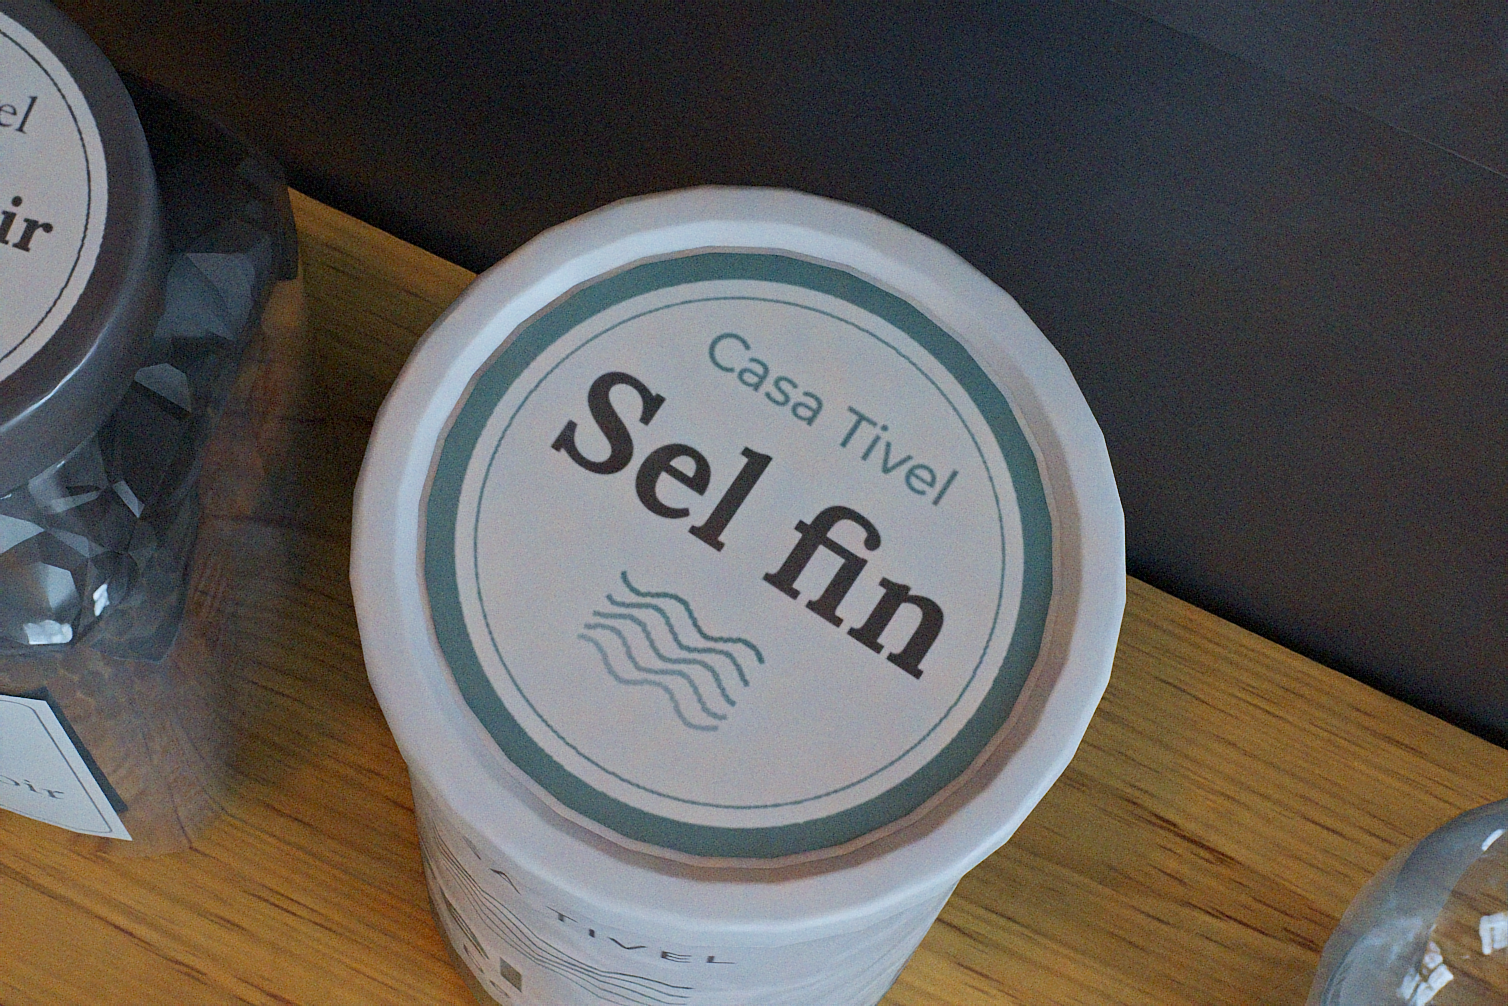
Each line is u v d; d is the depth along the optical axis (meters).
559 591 0.339
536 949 0.392
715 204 0.352
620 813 0.332
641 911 0.328
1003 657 0.340
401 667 0.334
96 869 0.491
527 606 0.338
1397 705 0.513
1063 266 0.428
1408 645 0.498
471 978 0.469
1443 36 0.311
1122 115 0.382
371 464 0.340
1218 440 0.458
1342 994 0.498
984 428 0.347
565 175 0.478
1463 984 0.500
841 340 0.349
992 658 0.340
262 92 0.503
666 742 0.335
